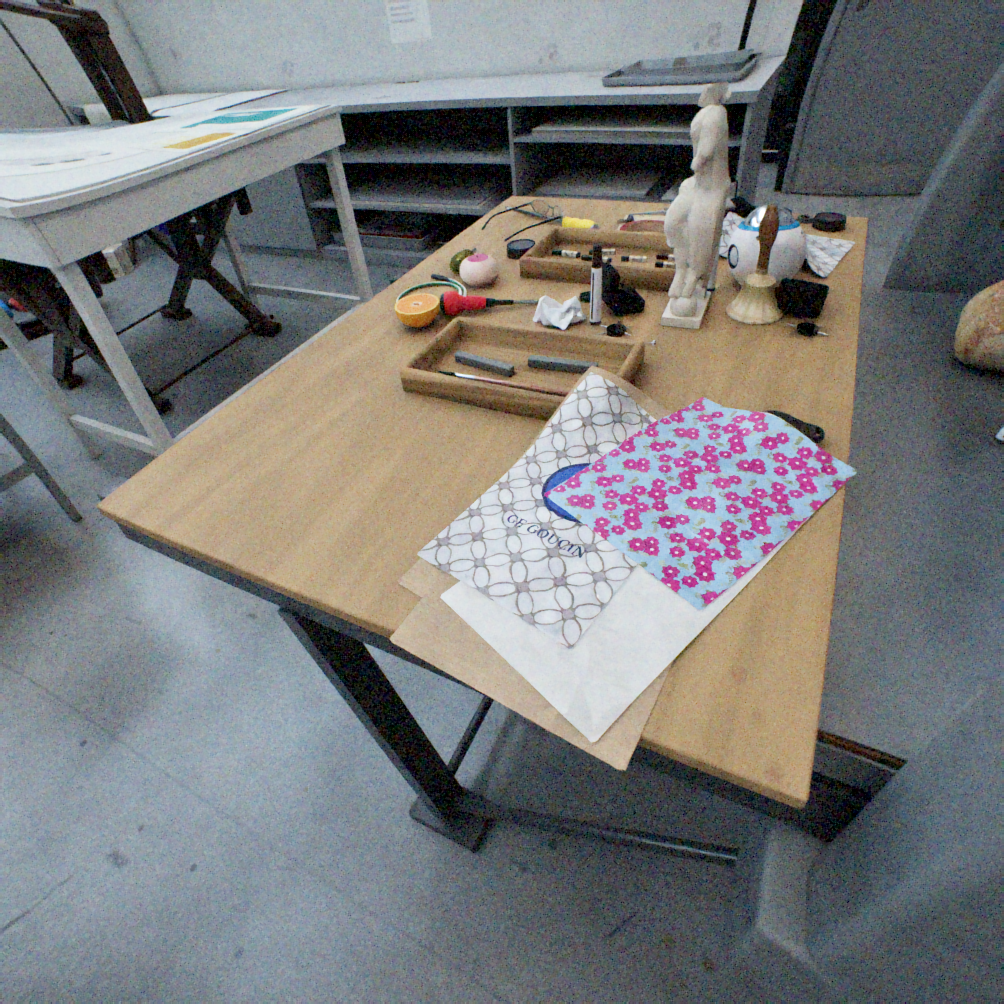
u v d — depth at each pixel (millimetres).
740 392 736
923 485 710
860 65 3474
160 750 1437
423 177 3766
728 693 448
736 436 660
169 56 4296
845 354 776
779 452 633
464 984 1039
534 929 1089
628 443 670
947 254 1052
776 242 861
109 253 4057
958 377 865
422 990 1039
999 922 357
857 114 3581
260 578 592
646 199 2845
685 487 611
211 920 1155
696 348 825
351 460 717
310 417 799
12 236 1555
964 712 359
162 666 1625
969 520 662
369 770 1352
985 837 327
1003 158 969
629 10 2859
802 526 563
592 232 1118
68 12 2426
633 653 477
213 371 2894
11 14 3892
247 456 746
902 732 498
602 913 1096
